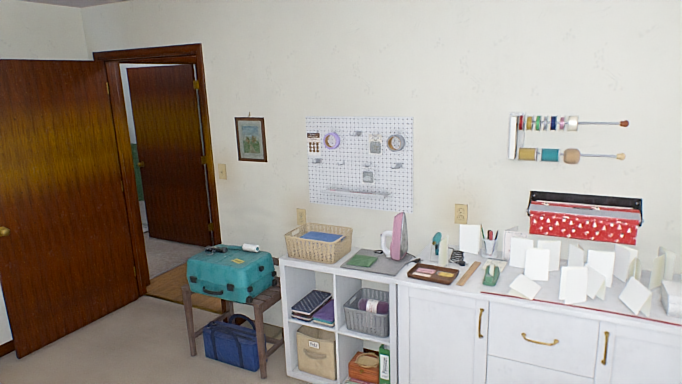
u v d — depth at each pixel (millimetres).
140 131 5437
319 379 2894
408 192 2714
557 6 2186
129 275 4024
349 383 2814
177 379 3004
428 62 2516
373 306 2737
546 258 2143
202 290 2976
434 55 2494
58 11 3504
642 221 2139
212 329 3114
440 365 2245
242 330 3181
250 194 3287
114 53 3572
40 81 3250
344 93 2783
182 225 5468
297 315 2871
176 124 5152
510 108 2379
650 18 2037
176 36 3273
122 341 3473
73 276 3574
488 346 2101
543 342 1943
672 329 1738
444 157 2593
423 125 2607
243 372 3053
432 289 2152
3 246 3121
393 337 2570
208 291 2892
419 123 2614
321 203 3006
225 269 2845
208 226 5281
